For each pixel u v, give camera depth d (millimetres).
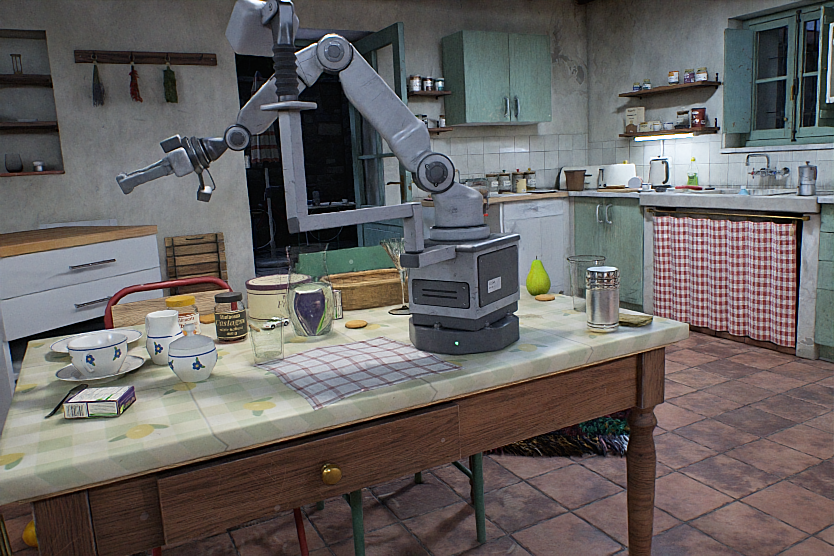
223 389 1129
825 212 3276
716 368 3404
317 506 2191
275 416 992
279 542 2009
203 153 1197
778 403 2894
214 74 4048
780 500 2095
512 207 4746
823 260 3317
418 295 1294
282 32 889
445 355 1264
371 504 2211
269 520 2140
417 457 1143
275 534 2055
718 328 3926
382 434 1103
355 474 1089
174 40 3913
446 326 1277
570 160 5465
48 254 2501
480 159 5042
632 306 4632
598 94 5360
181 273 4068
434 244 1256
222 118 4104
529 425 1284
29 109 3815
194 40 3966
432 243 1264
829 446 2450
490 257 1258
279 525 2107
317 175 10332
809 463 2329
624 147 5170
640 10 4866
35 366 1329
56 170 3923
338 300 1605
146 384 1177
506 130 5133
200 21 3967
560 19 5243
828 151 3768
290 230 942
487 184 4601
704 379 3249
